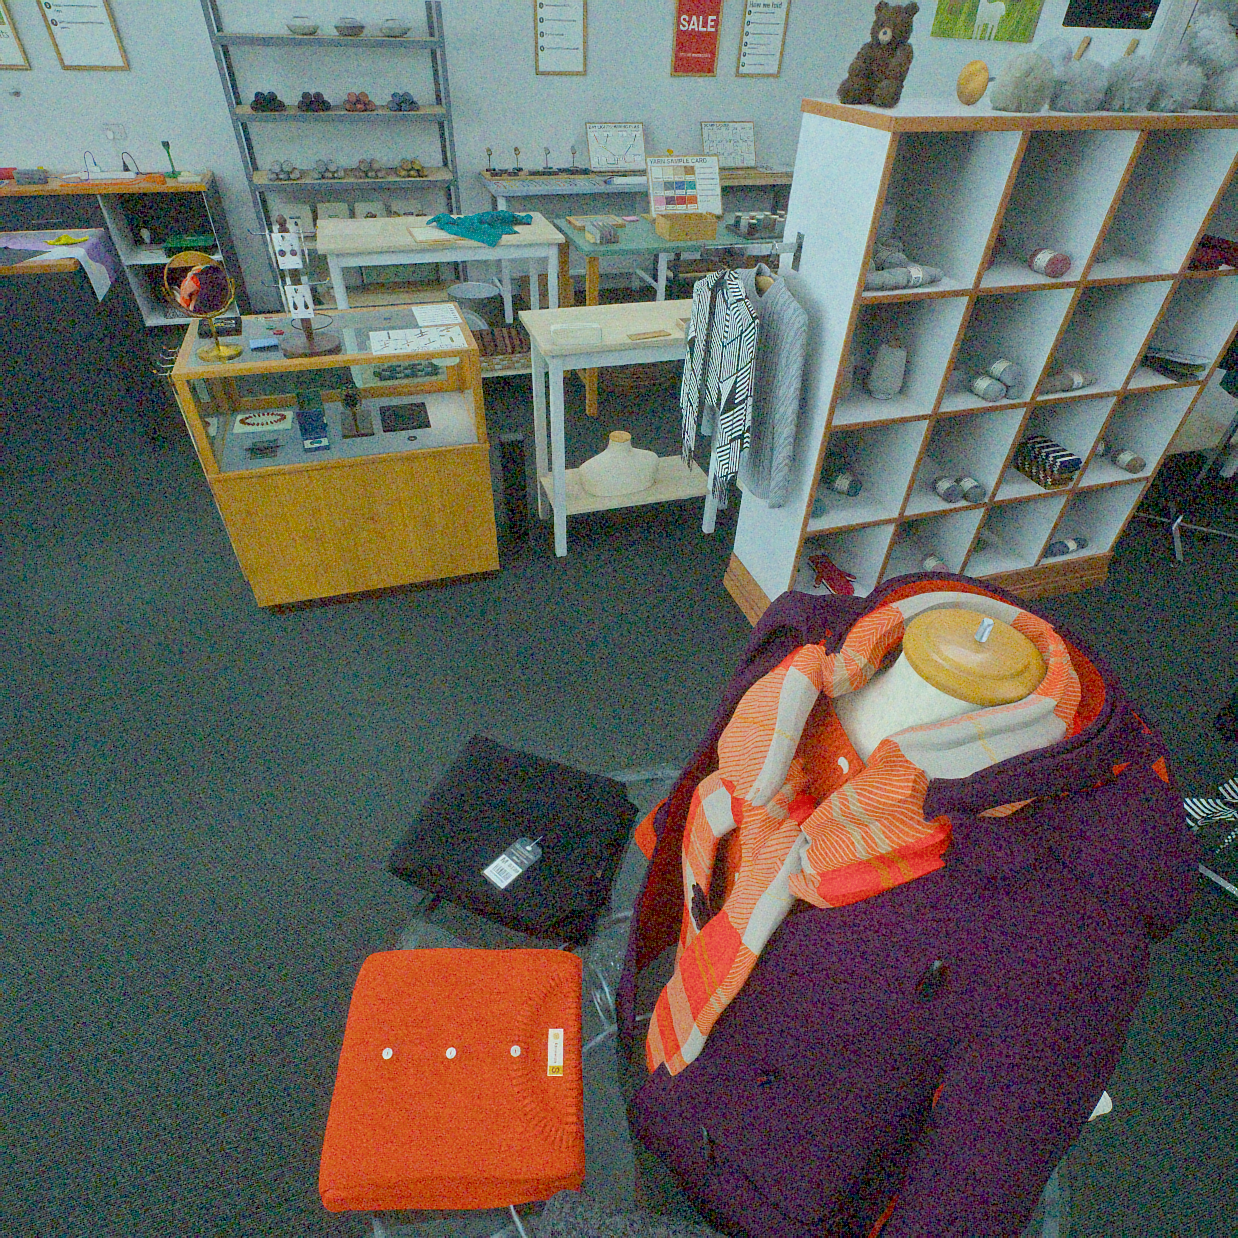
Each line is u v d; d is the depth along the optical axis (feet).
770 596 8.697
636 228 13.029
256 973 5.739
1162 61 12.907
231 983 5.676
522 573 9.865
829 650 1.831
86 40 14.004
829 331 6.635
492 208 17.928
